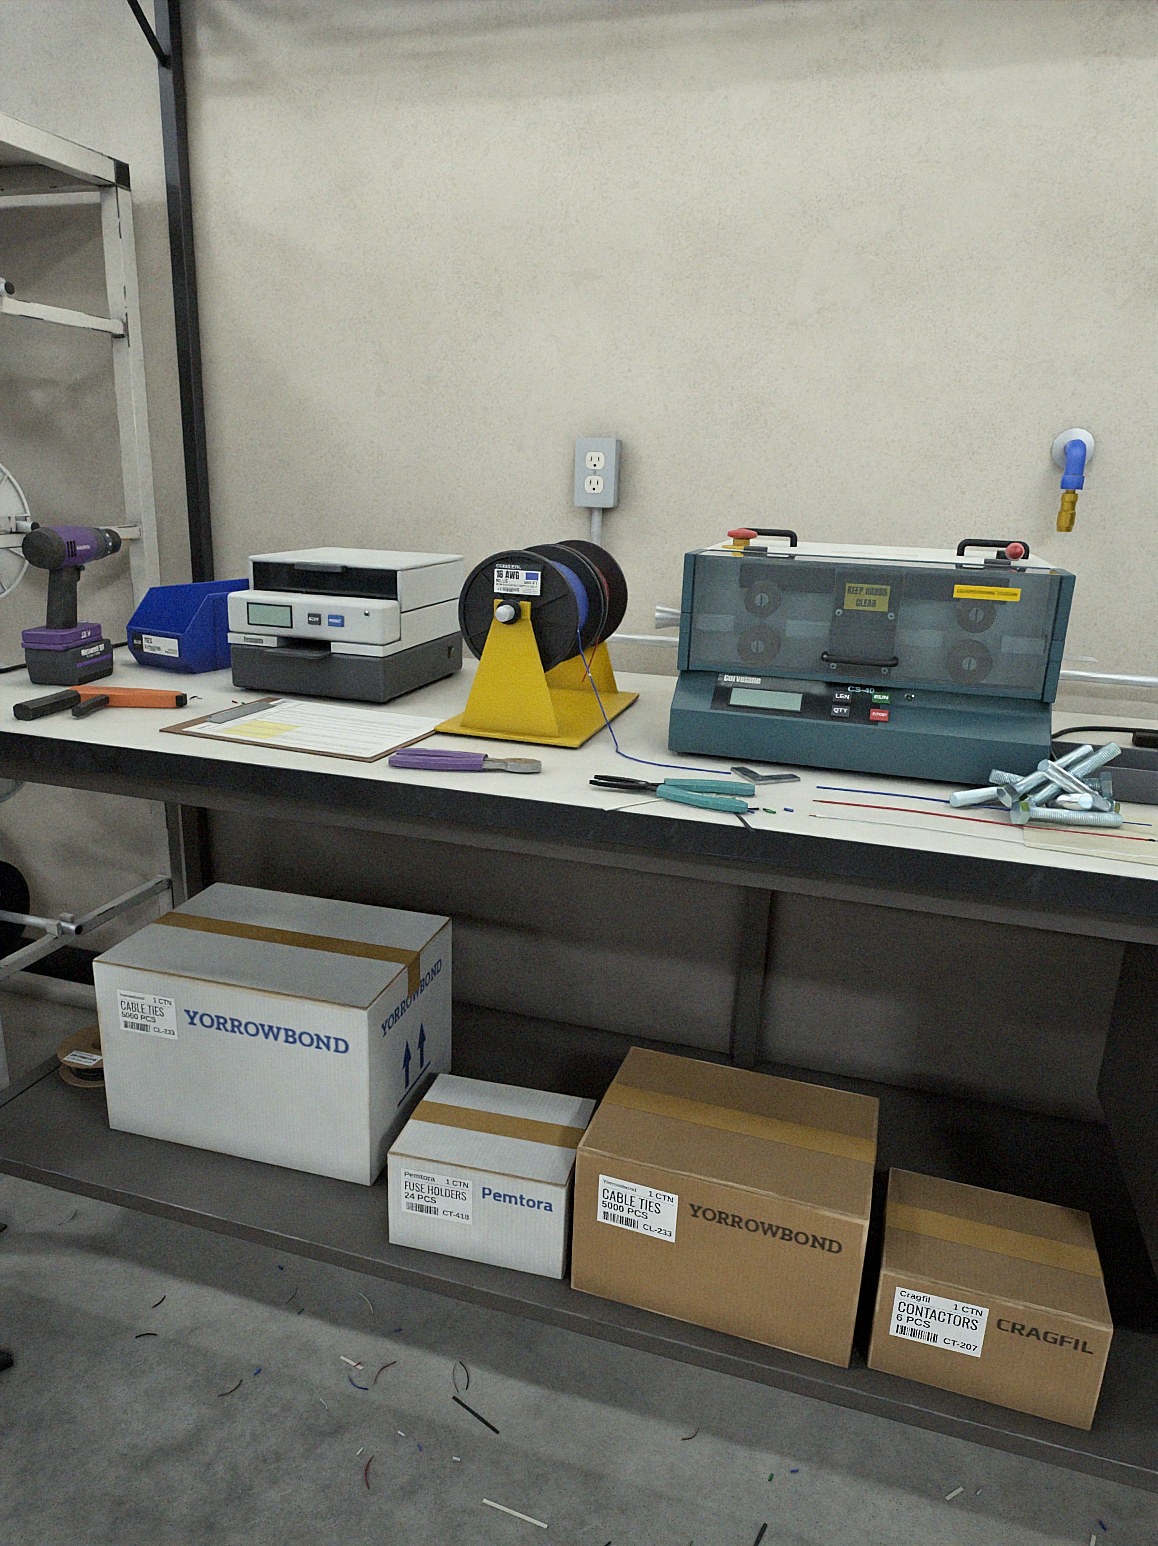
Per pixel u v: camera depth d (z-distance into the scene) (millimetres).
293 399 1951
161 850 2213
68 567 1570
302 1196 1523
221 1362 1477
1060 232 1521
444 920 1755
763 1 1558
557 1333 1546
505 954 2024
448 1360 1493
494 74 1697
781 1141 1331
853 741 1229
